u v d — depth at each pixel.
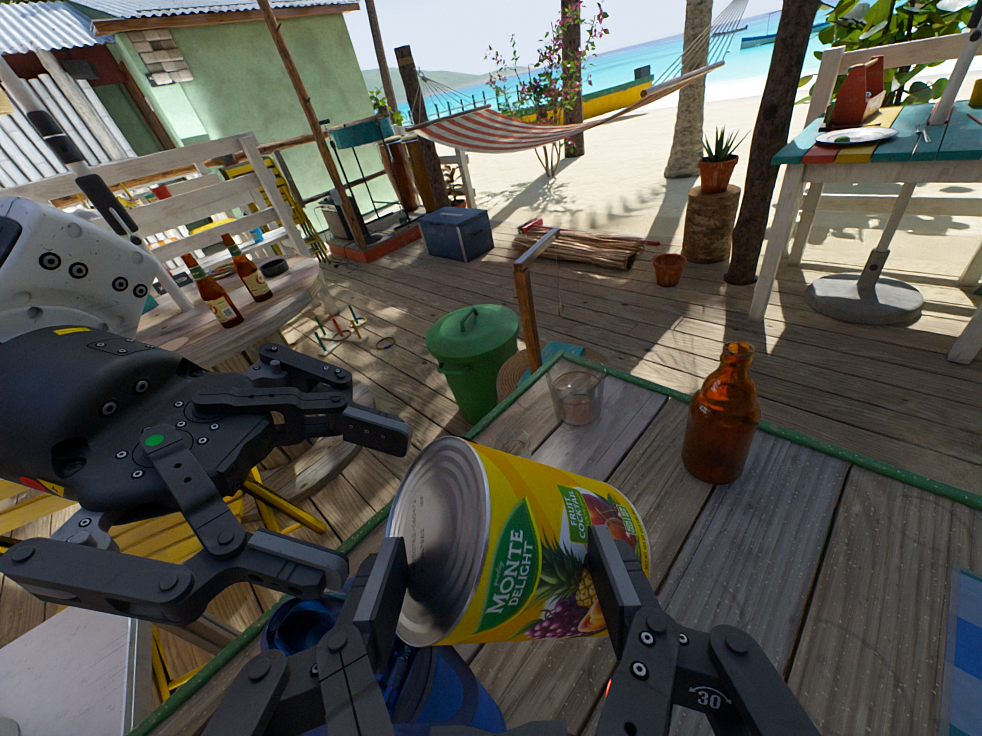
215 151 2.091
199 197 2.099
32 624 1.288
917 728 0.273
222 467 0.165
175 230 4.303
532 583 0.133
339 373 0.219
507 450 0.548
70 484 0.148
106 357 0.163
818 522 0.393
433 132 2.776
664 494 0.449
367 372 2.123
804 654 0.315
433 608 0.131
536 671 0.340
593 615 0.156
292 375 0.223
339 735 0.080
